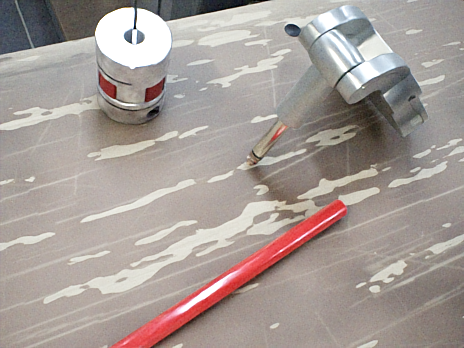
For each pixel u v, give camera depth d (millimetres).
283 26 290
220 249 226
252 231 232
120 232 221
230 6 371
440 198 258
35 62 251
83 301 206
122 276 213
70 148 234
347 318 222
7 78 244
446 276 239
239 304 216
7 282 204
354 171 256
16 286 204
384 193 253
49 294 205
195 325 209
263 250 220
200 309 205
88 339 200
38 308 202
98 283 210
